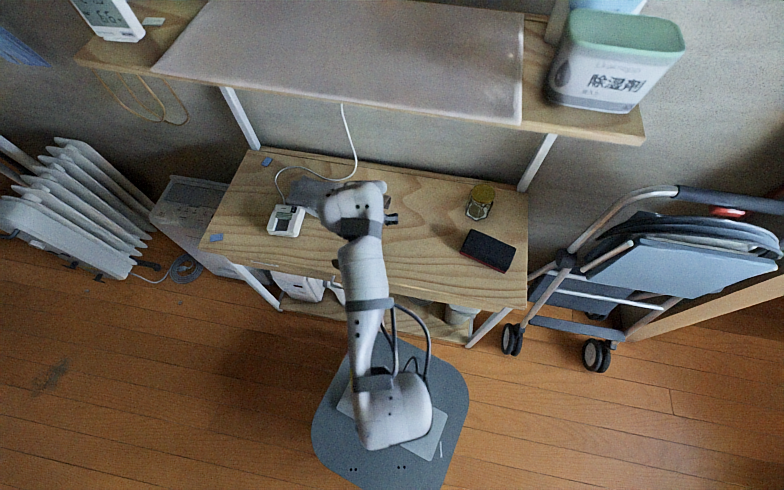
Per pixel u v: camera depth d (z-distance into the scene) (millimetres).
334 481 1288
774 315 1609
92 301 1603
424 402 458
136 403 1404
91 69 943
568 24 457
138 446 1335
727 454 1343
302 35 596
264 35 594
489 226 1005
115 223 1439
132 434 1352
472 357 1504
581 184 1049
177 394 1422
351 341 483
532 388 1448
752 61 663
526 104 526
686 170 926
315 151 1151
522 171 1048
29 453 1319
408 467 1061
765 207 682
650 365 1497
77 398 1410
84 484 1275
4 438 1341
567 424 1386
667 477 1306
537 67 568
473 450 1340
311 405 1408
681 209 1063
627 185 1017
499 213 1027
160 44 586
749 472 1316
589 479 1300
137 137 1274
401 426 449
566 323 1283
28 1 850
